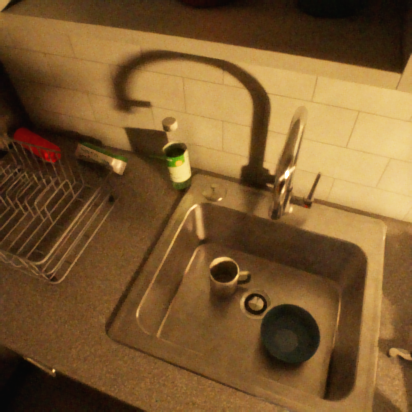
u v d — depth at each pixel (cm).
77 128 107.9
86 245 82.9
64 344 70.2
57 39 84.3
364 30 37.3
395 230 86.4
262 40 36.1
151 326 83.5
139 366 67.3
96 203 91.4
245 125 83.7
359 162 79.7
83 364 67.7
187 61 76.2
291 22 38.8
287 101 74.8
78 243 85.9
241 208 91.6
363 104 68.9
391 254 82.0
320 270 95.9
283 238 92.1
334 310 91.0
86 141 110.7
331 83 68.2
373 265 80.0
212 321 90.0
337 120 73.8
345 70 33.2
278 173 57.1
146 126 96.3
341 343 80.1
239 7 41.7
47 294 77.3
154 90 85.7
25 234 88.0
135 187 97.5
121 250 84.4
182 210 91.6
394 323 71.4
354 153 78.4
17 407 142.4
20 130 105.8
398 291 75.9
